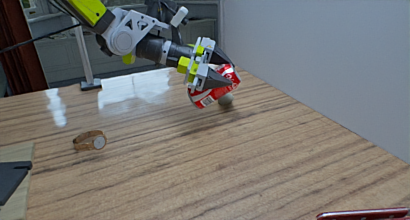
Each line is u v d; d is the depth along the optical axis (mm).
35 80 2687
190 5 3663
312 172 508
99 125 684
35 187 501
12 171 508
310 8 648
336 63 616
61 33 2984
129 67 3374
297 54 722
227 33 1032
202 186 488
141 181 504
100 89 878
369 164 522
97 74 3247
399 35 482
